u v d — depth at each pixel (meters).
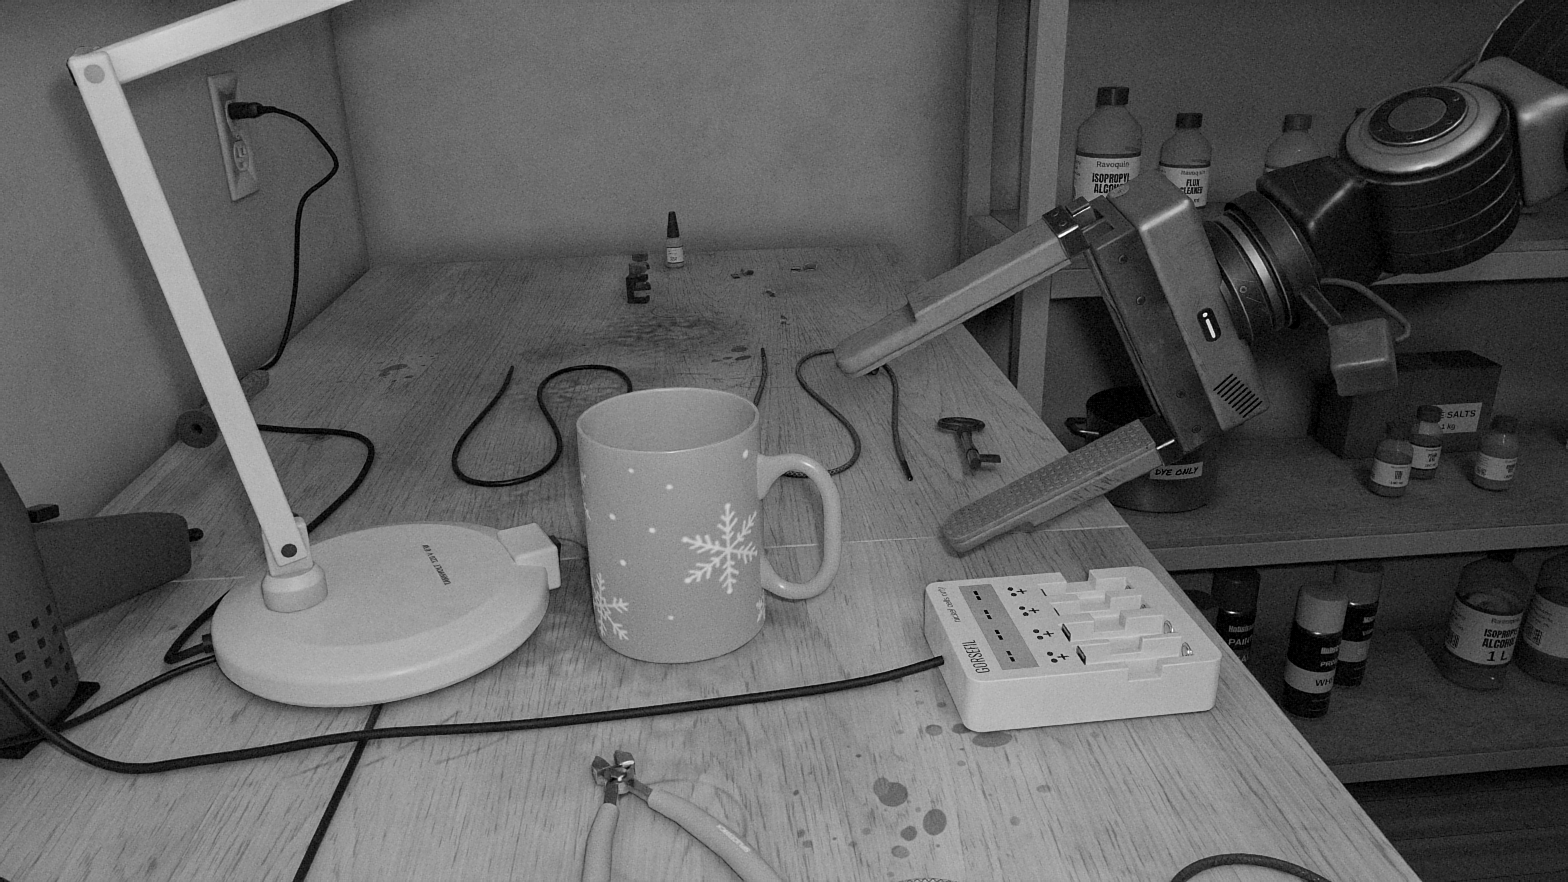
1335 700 1.675
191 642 0.618
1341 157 0.523
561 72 1.428
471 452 0.867
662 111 1.456
